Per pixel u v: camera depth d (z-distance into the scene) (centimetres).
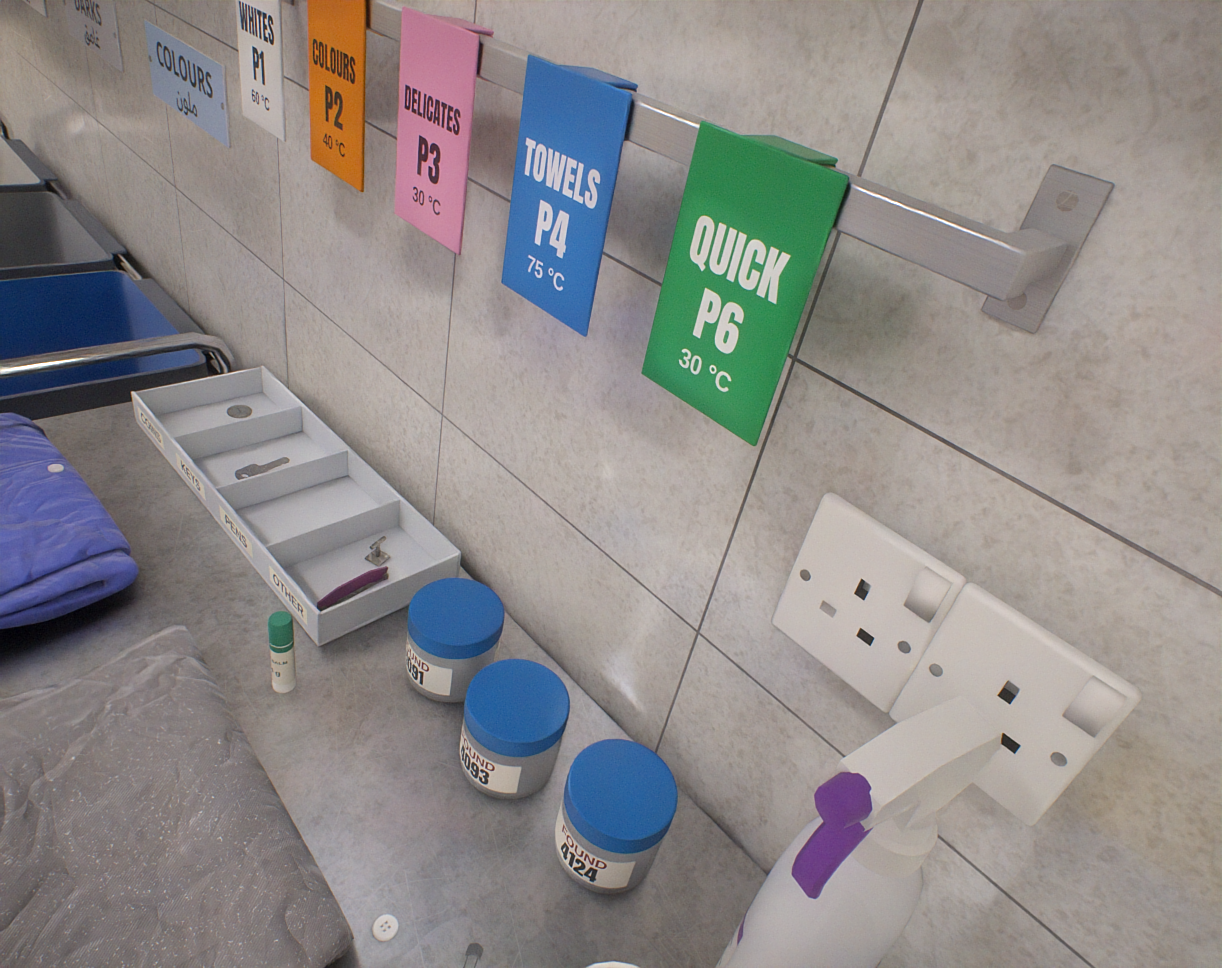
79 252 120.2
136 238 115.9
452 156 45.7
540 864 49.1
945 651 34.9
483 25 50.3
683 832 52.8
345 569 66.1
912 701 36.9
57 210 122.4
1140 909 35.5
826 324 38.7
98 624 57.2
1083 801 36.0
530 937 45.4
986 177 31.8
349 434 81.6
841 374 38.9
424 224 49.7
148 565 62.7
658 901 48.6
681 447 48.0
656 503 51.0
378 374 73.4
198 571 63.2
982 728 30.2
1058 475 32.9
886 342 36.7
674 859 51.1
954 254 27.5
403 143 48.9
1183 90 26.7
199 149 89.5
